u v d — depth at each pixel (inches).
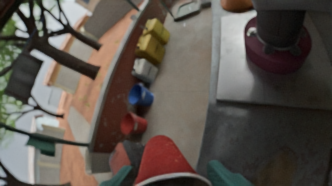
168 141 6.02
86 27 253.14
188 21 65.99
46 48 84.87
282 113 6.50
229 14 12.71
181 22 70.02
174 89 54.00
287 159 5.06
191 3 69.95
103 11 198.14
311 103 4.64
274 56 6.26
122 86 57.46
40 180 146.10
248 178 6.42
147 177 2.97
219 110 10.10
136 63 57.27
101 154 52.02
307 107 4.98
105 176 64.58
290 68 5.77
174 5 86.67
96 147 45.02
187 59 55.45
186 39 60.97
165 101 54.81
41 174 154.48
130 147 34.26
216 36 12.97
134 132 50.47
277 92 6.82
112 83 52.78
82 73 132.61
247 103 8.70
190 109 45.57
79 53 266.23
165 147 5.06
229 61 10.38
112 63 54.86
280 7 3.20
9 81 17.03
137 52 59.29
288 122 5.97
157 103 57.48
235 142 8.26
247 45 7.97
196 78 48.73
